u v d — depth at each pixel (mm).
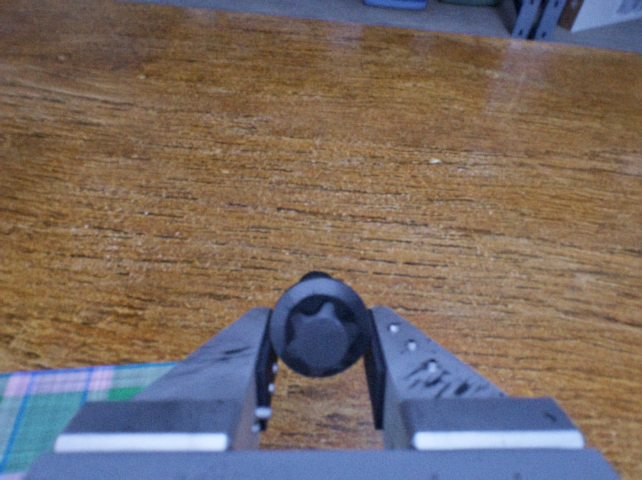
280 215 405
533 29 1128
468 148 476
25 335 321
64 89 532
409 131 493
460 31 1134
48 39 613
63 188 421
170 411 76
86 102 515
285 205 413
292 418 287
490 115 518
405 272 366
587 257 382
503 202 423
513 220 408
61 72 557
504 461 60
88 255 370
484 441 71
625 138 496
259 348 108
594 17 1138
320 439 279
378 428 106
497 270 370
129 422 74
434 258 377
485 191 433
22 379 298
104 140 470
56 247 374
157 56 589
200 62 581
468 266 372
